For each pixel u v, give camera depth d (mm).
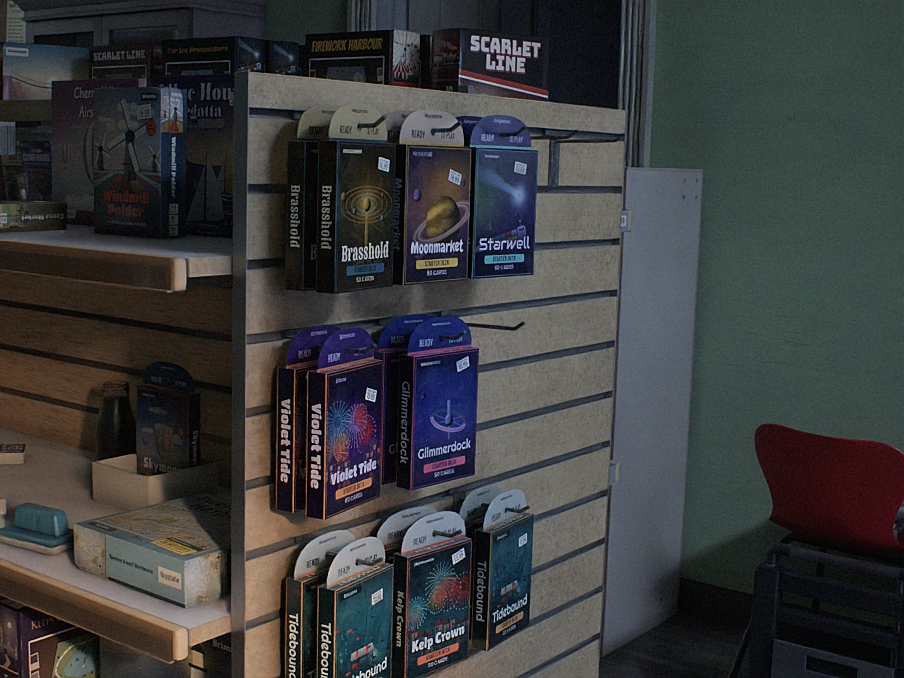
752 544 3509
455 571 1491
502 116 1483
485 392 1648
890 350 3225
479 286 1612
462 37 1826
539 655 1831
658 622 3544
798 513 2891
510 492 1587
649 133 3572
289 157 1271
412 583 1437
